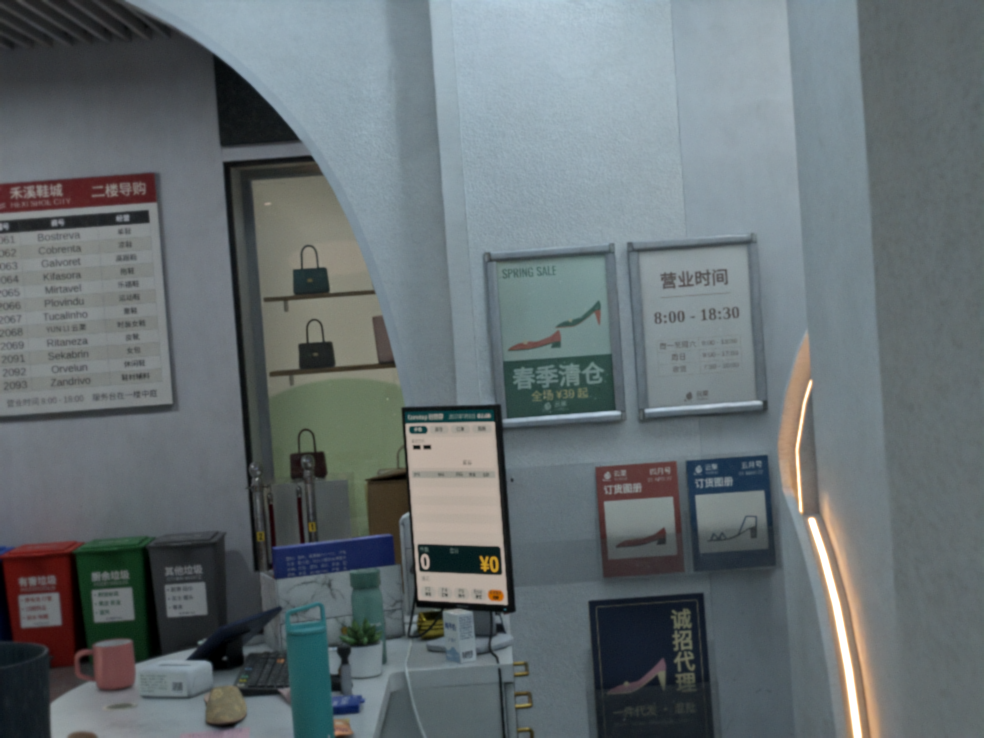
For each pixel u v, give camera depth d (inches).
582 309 187.05
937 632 29.78
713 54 186.52
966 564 27.57
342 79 186.57
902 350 30.85
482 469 159.59
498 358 186.90
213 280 372.14
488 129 186.78
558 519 188.28
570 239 187.21
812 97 115.85
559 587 188.55
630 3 186.31
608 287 186.75
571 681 188.91
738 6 186.34
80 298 371.05
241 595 374.56
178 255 371.95
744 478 187.37
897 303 30.98
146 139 371.06
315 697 124.94
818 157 115.27
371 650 151.95
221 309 372.37
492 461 158.87
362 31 186.39
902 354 30.87
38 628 359.68
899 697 102.49
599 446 188.00
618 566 187.30
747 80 186.62
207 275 372.10
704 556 187.06
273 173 398.81
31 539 374.08
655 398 187.43
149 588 365.05
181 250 371.91
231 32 186.38
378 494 204.26
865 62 32.13
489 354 187.64
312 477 366.22
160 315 371.20
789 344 187.63
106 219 370.46
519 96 186.66
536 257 186.63
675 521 187.43
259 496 357.06
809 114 117.32
